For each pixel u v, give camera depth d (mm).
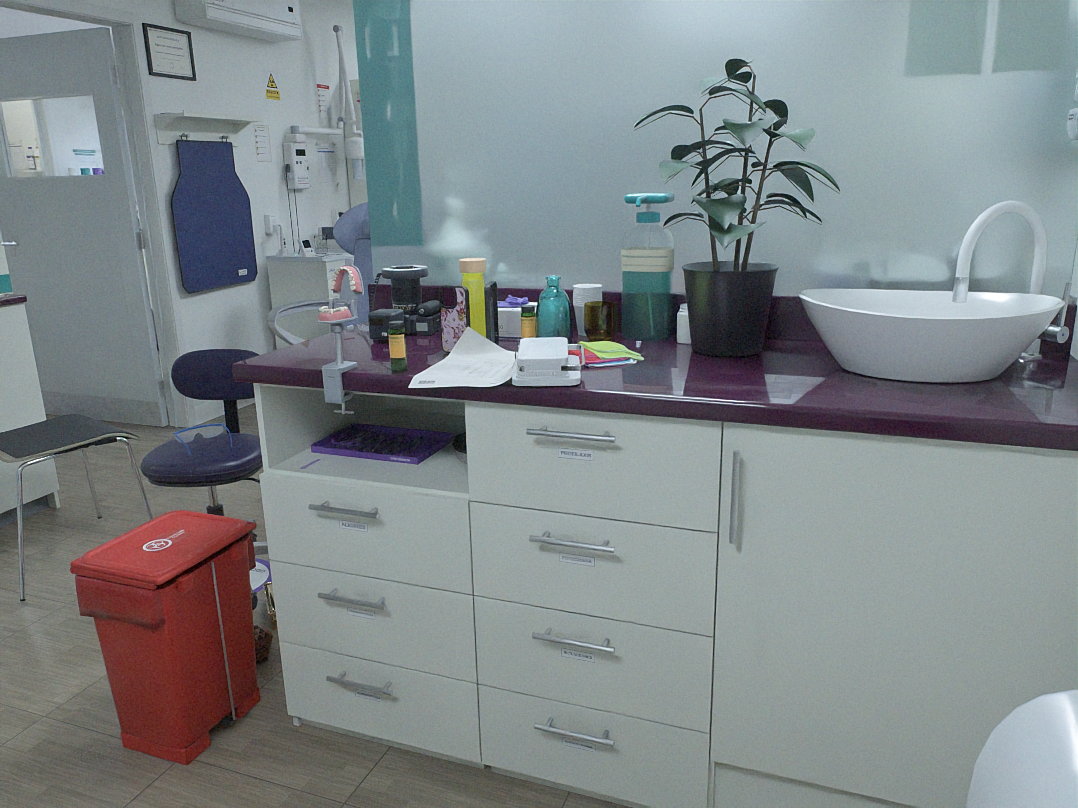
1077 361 1610
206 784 1849
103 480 3759
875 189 1753
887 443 1343
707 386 1490
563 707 1713
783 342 1849
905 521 1365
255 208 4912
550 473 1582
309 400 1980
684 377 1558
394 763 1901
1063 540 1286
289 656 1963
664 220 1929
